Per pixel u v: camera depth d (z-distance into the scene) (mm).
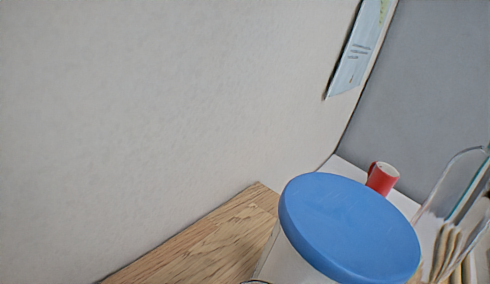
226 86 261
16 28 95
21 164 128
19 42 100
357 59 600
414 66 826
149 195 246
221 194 376
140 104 186
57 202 162
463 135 784
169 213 290
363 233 213
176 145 243
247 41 251
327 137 799
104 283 228
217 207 388
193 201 321
